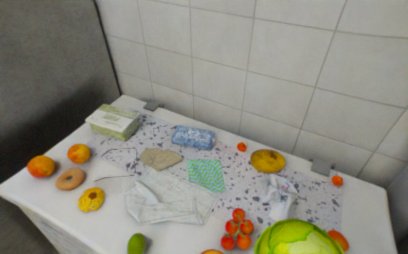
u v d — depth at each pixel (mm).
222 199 812
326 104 891
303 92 907
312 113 938
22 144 1033
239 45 920
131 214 779
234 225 711
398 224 911
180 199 812
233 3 843
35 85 1002
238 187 845
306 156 1071
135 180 832
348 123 894
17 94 957
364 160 950
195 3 909
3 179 1021
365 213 782
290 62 865
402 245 1012
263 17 821
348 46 753
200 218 750
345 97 845
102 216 776
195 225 750
